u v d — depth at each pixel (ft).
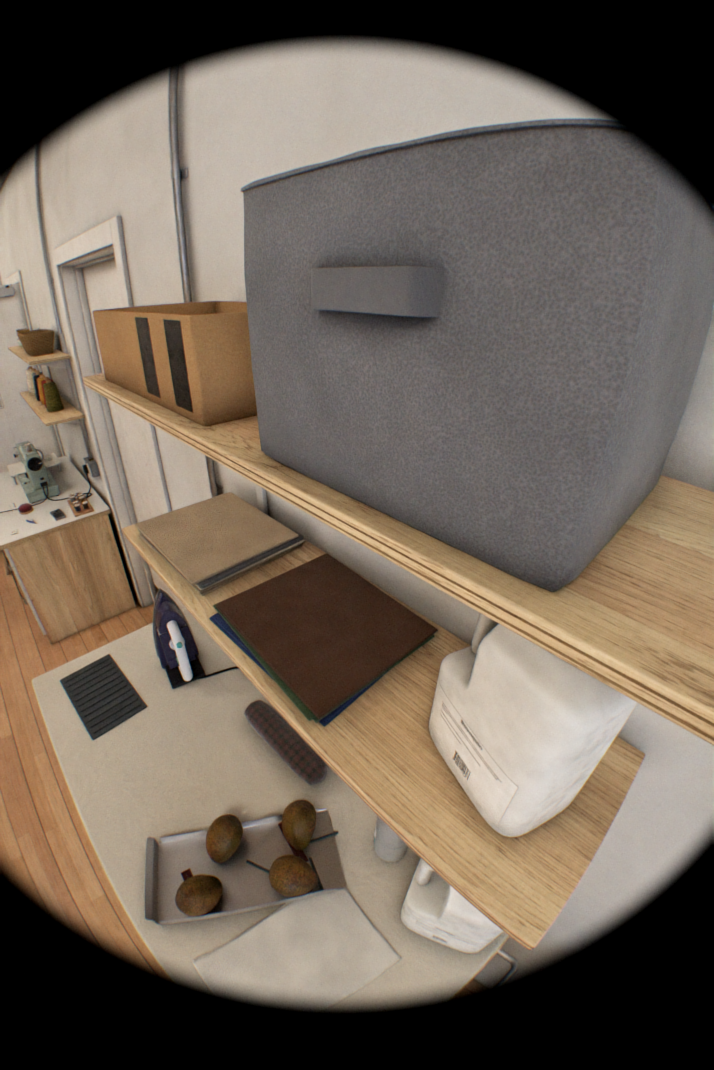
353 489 1.044
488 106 1.232
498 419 0.693
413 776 1.542
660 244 0.468
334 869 2.596
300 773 3.067
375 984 1.994
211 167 2.427
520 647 1.153
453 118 1.336
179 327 1.463
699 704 0.534
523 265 0.580
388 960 2.118
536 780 1.130
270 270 0.987
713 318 1.038
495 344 0.652
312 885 2.411
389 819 1.405
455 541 0.860
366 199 0.730
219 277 2.769
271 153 2.030
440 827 1.376
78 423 7.607
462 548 0.853
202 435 1.496
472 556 0.854
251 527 2.913
